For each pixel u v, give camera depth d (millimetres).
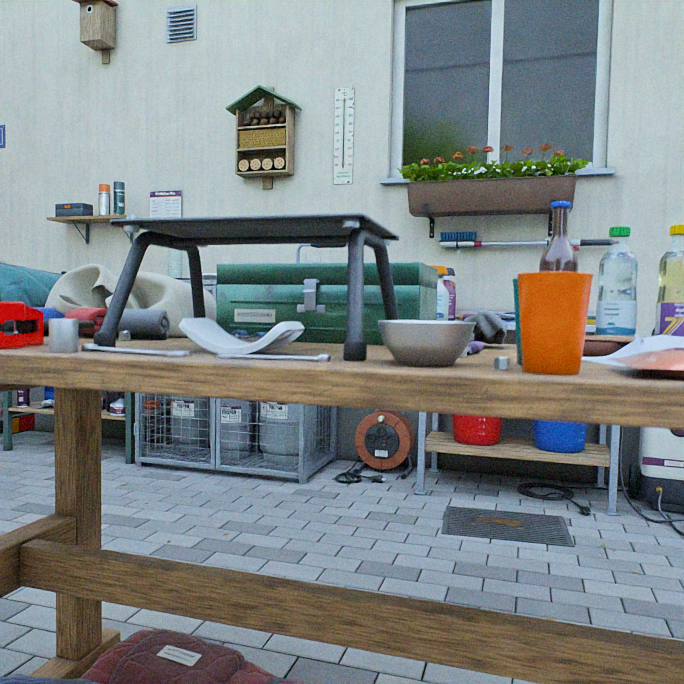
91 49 3783
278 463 3101
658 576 1969
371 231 875
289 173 3381
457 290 3195
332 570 1960
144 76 3682
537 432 2803
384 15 3240
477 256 3157
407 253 3263
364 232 785
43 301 1302
